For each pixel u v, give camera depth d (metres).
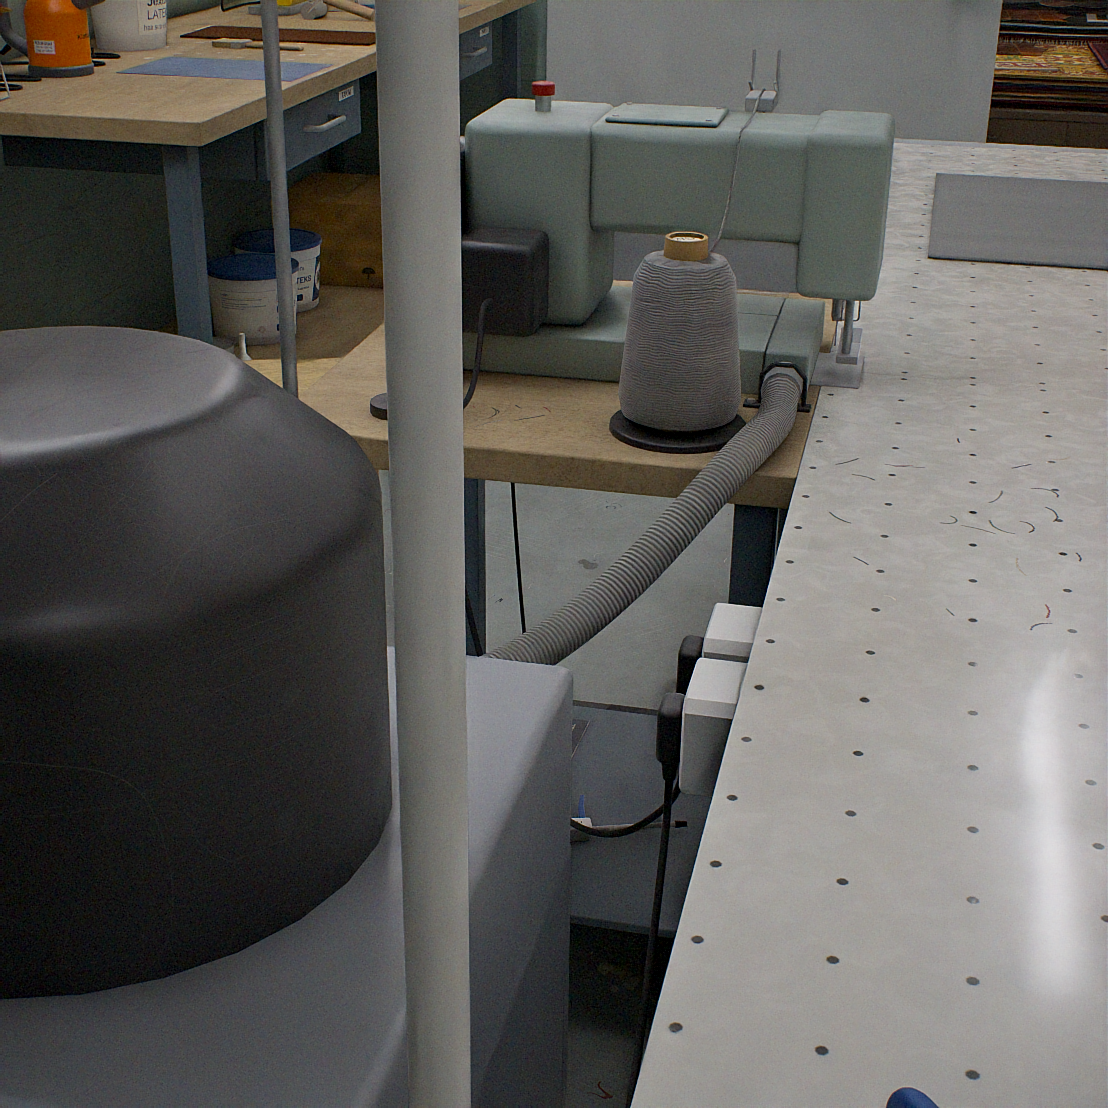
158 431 0.773
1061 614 1.307
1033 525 1.469
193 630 0.738
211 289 3.852
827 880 0.978
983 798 1.062
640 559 1.483
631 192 1.765
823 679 1.204
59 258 3.609
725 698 1.220
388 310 0.443
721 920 0.942
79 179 3.658
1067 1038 0.854
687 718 1.218
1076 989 0.890
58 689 0.720
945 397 1.788
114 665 0.724
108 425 0.771
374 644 0.861
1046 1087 0.821
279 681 0.781
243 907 0.809
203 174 3.125
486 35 4.469
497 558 3.327
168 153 2.771
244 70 3.224
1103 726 1.147
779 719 1.151
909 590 1.344
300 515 0.793
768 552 1.630
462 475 0.466
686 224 1.766
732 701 1.216
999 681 1.205
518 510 3.556
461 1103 0.555
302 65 3.295
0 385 0.812
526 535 3.434
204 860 0.785
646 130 1.742
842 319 1.894
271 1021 0.770
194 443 0.779
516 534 2.297
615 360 1.808
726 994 0.883
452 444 0.458
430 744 0.494
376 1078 0.738
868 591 1.341
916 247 2.402
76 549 0.729
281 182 1.545
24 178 3.436
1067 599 1.332
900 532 1.452
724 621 1.336
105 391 0.809
